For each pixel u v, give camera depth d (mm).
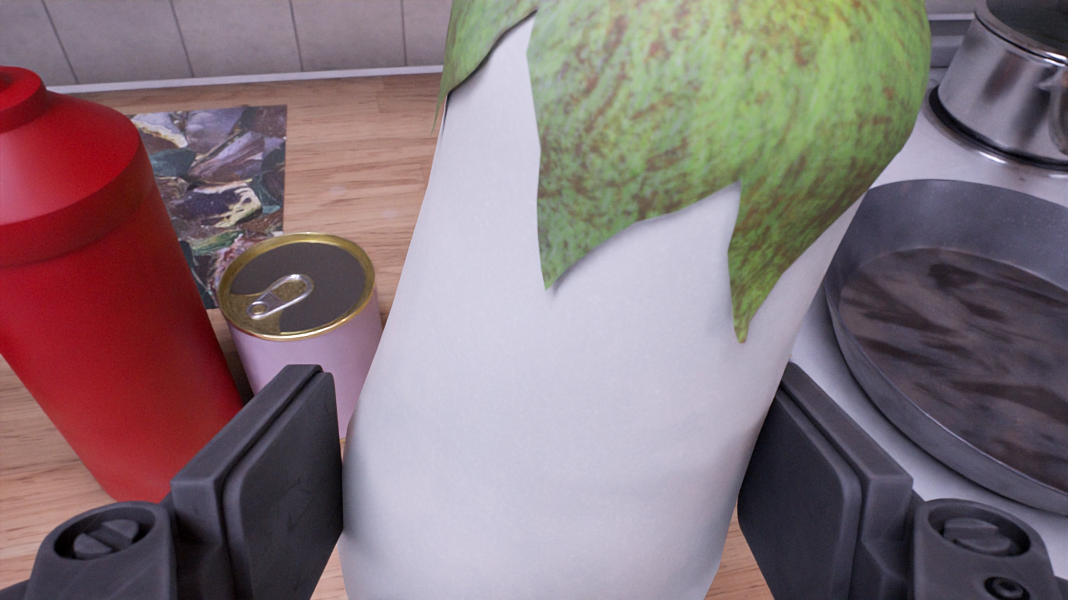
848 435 85
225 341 414
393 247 487
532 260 68
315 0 607
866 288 478
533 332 73
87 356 253
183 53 611
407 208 520
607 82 54
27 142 213
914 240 513
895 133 60
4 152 209
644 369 73
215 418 323
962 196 507
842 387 428
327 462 109
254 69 637
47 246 218
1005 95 619
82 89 608
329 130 590
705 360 73
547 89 56
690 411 78
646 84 53
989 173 628
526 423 80
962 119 662
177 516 76
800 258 68
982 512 73
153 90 618
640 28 52
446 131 75
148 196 249
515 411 80
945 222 512
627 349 71
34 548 315
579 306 69
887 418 413
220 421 328
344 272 338
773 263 65
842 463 80
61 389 263
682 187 57
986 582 61
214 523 76
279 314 316
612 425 77
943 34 818
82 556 67
